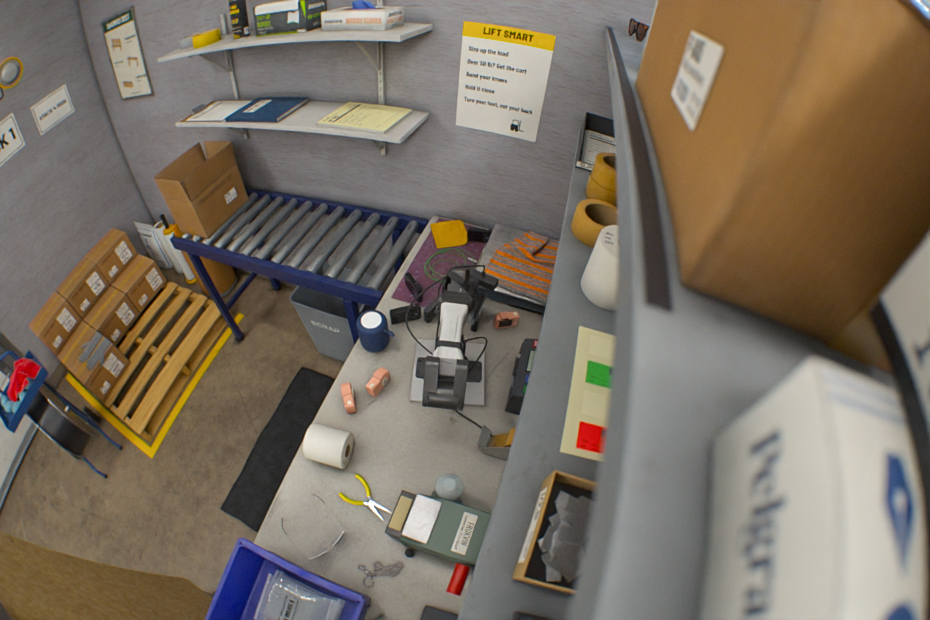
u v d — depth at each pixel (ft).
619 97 1.061
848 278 0.364
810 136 0.272
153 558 4.175
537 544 1.228
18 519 3.406
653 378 0.403
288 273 4.666
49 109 3.679
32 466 4.280
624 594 0.259
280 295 7.942
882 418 0.186
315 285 4.675
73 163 4.888
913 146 0.193
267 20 3.005
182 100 4.775
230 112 4.210
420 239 5.038
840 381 0.208
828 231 0.338
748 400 0.390
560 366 1.803
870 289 0.353
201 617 2.771
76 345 5.247
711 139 0.456
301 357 7.038
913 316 0.194
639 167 0.719
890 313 0.229
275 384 6.618
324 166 5.281
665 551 0.283
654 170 0.729
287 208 5.528
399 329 4.112
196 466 5.396
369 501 2.973
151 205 7.475
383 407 3.539
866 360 0.435
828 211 0.320
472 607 1.124
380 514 2.913
